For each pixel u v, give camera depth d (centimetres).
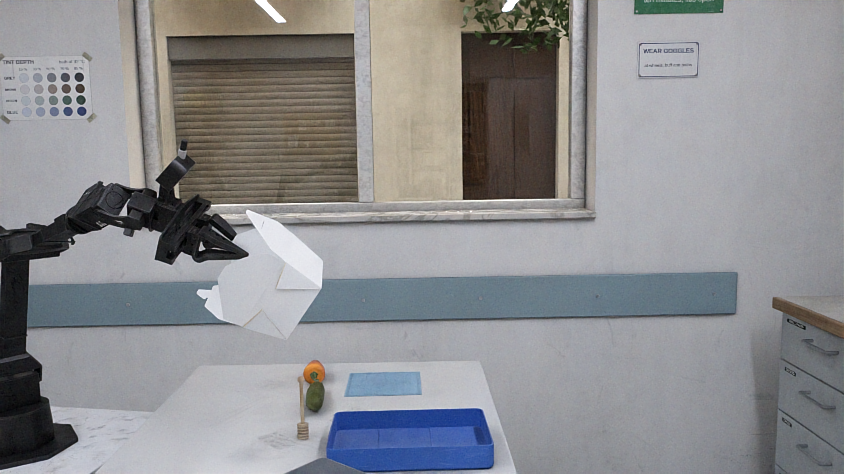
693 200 251.5
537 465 263.5
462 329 256.7
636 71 245.6
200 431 129.7
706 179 250.6
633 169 249.9
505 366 258.6
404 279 252.6
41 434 138.0
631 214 251.9
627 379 259.6
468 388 150.5
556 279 253.1
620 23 243.5
